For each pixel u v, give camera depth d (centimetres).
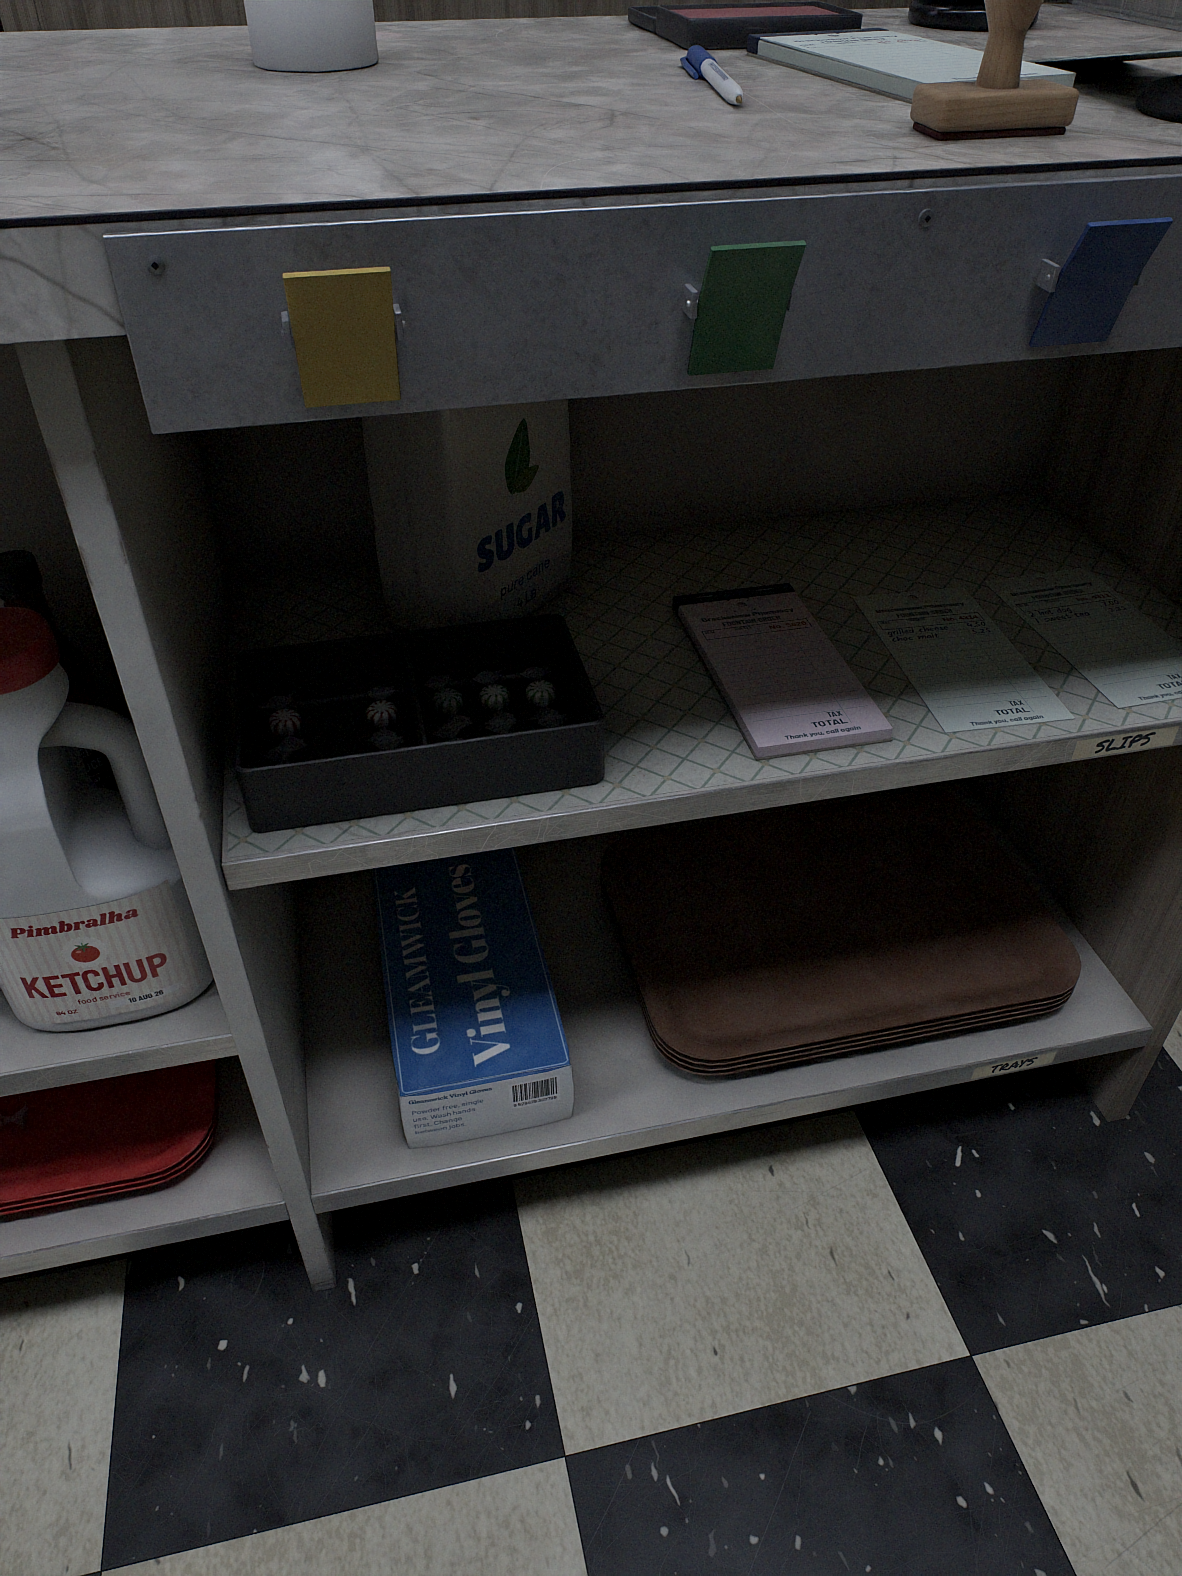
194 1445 79.3
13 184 41.2
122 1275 88.6
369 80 59.2
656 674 74.6
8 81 58.9
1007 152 45.6
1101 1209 92.9
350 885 103.6
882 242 44.2
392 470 70.4
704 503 89.9
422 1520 75.7
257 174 42.5
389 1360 83.7
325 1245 84.4
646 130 49.0
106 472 46.4
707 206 41.9
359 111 52.4
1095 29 75.3
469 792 64.0
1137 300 48.2
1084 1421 80.5
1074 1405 81.3
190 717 58.3
